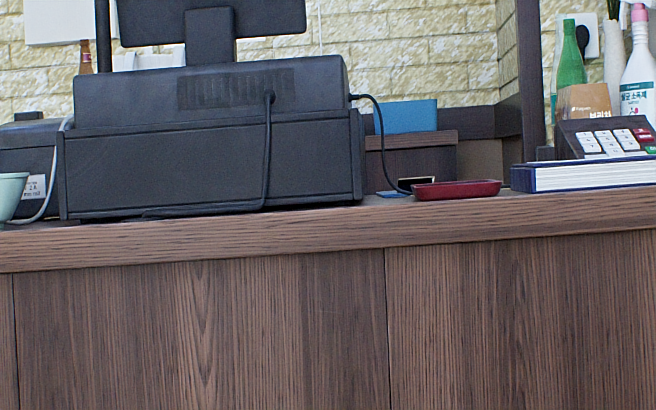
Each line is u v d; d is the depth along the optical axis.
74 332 1.533
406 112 3.042
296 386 1.521
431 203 1.487
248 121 1.545
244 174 1.547
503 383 1.508
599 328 1.501
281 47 3.396
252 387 1.524
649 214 1.474
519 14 2.639
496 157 3.365
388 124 3.047
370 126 3.361
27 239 1.512
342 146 1.540
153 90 1.581
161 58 3.075
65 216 1.560
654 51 2.305
